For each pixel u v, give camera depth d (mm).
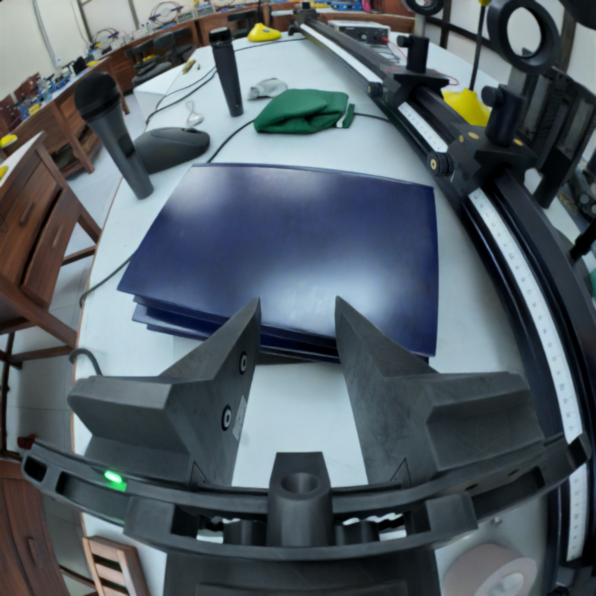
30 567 252
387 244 186
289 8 2345
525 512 134
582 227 254
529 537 120
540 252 152
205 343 89
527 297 160
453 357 202
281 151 328
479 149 164
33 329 1278
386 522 59
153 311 206
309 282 177
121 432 54
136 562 133
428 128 245
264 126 339
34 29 873
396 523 60
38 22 849
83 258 1339
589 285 205
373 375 81
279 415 195
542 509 130
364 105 383
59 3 943
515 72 112
